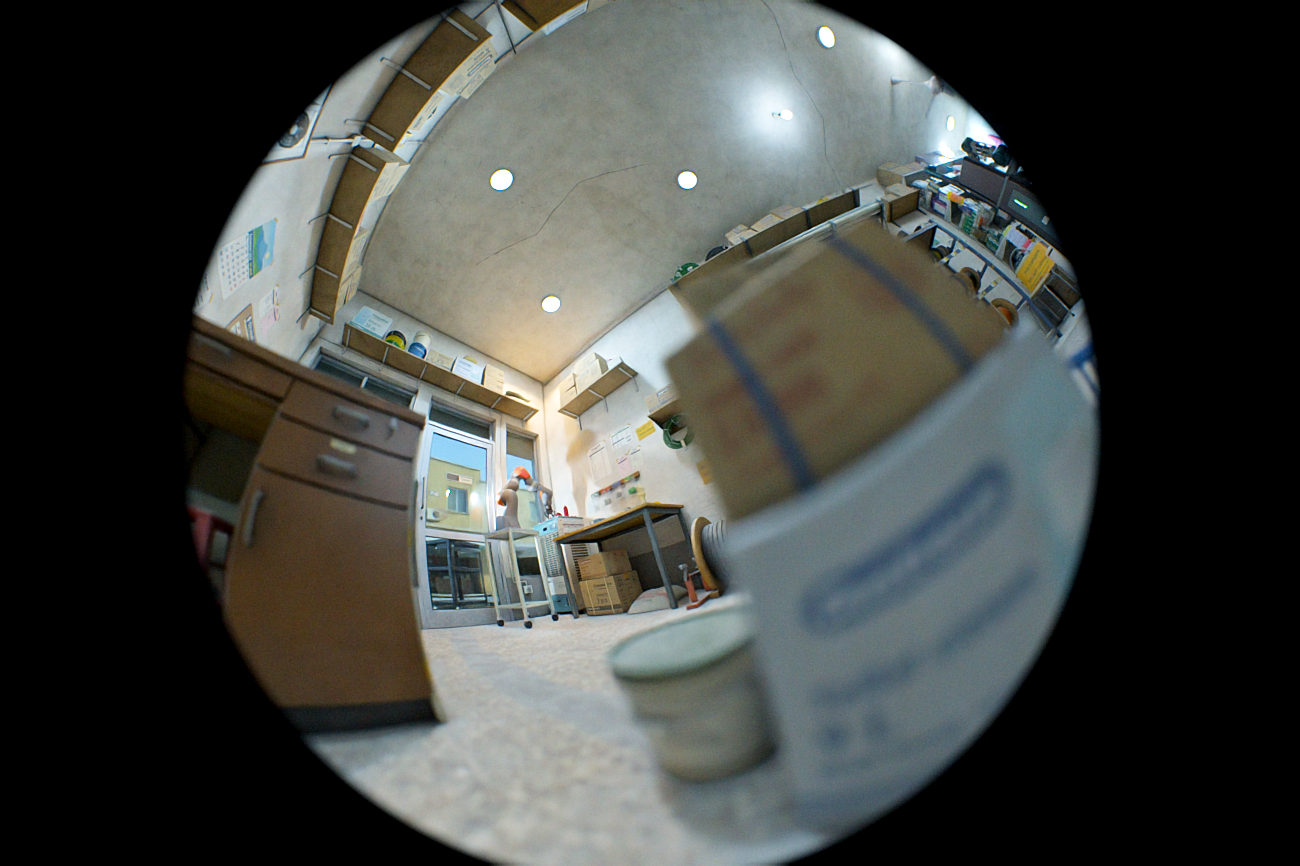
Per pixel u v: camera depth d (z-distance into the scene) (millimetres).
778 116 1112
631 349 3226
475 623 1492
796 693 87
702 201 2252
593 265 2768
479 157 1150
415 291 2036
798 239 1834
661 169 1827
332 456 292
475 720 221
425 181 1069
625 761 152
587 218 2203
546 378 4183
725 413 237
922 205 1091
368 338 1464
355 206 485
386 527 363
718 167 1837
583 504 2897
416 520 562
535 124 1061
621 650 293
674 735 144
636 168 1777
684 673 181
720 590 1356
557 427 3605
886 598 86
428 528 1663
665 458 2489
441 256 1878
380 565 303
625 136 1411
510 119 922
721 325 262
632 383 3030
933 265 101
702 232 2652
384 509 379
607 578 1849
